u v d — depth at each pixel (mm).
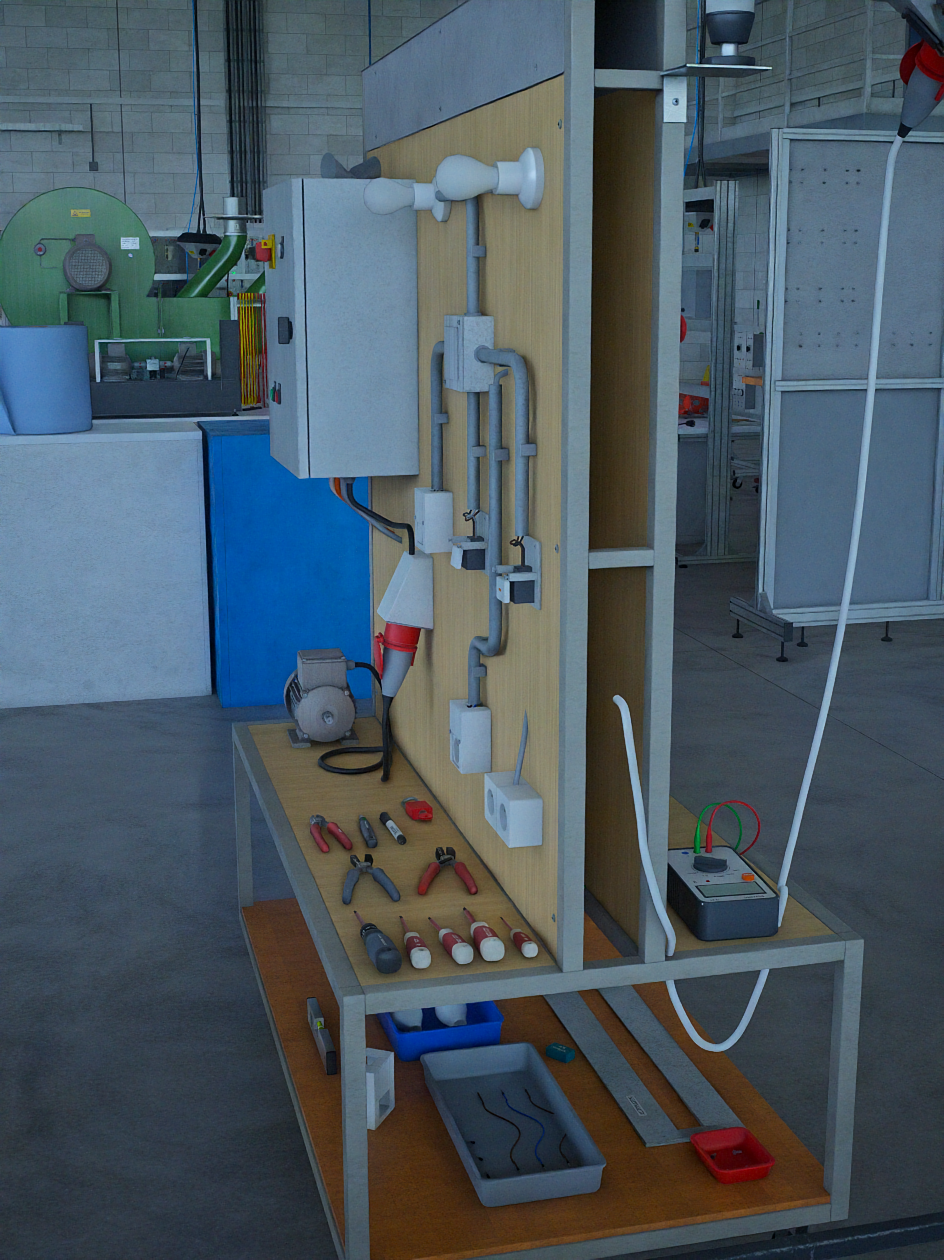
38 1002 3549
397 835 2737
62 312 10583
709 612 7642
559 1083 2757
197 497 5994
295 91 16666
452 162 2096
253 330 10915
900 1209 2747
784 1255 1485
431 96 2685
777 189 6483
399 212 2844
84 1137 2989
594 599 2408
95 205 10939
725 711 5908
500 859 2531
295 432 2906
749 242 17685
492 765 2548
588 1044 2884
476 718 2530
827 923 2386
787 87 13469
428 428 2858
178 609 6063
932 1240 1523
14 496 5833
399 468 2939
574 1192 2412
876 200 6624
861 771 5187
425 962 2224
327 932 2361
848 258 6646
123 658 6051
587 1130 2604
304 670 3259
